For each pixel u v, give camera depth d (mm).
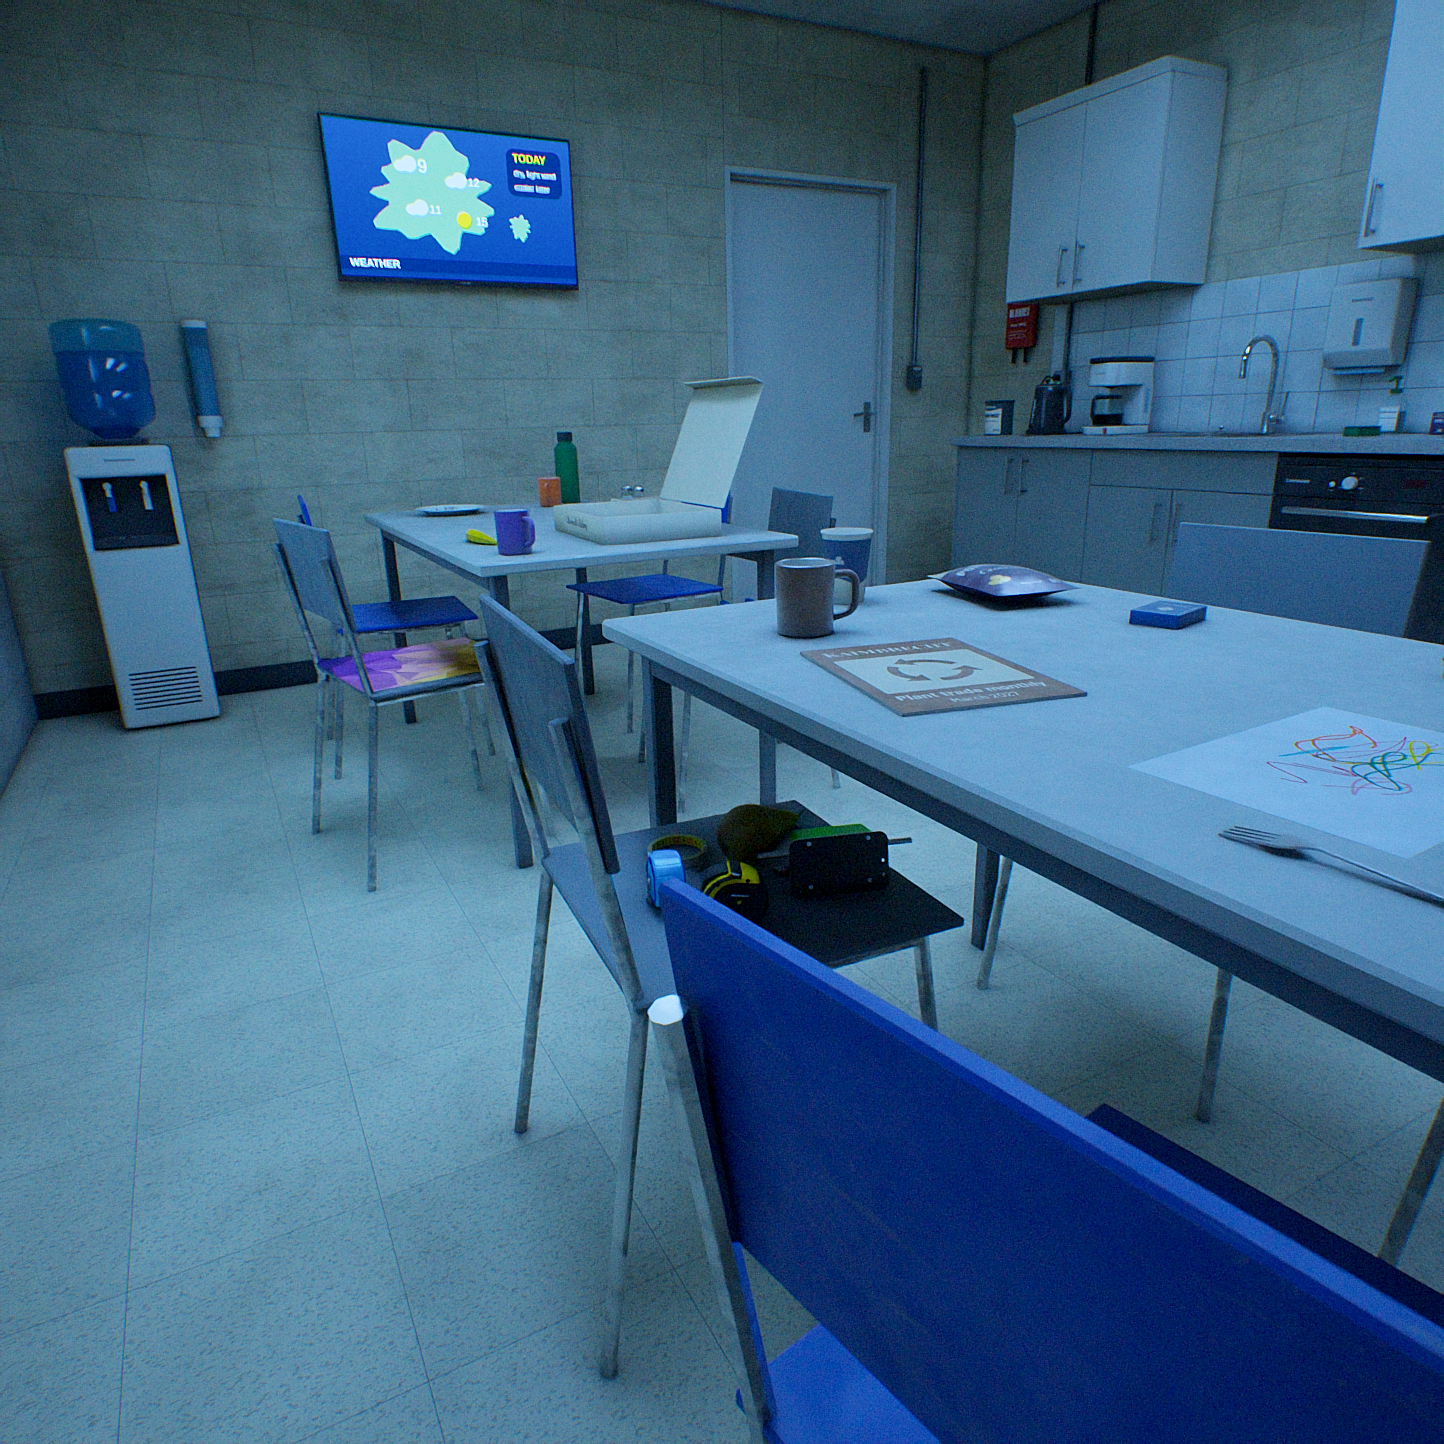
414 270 3764
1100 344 4477
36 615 3534
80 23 3175
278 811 2700
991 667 1098
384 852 2424
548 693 961
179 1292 1200
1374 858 625
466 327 3974
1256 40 3653
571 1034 1686
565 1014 1743
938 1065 322
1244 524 3400
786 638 1285
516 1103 1518
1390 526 2974
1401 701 950
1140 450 3721
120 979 1890
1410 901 571
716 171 4298
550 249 3982
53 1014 1782
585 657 3723
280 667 3967
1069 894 2128
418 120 3703
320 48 3499
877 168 4665
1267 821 685
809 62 4371
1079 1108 1477
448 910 2126
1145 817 697
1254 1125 1433
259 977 1885
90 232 3325
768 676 1100
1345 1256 672
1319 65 3476
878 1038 344
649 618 1436
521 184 3866
